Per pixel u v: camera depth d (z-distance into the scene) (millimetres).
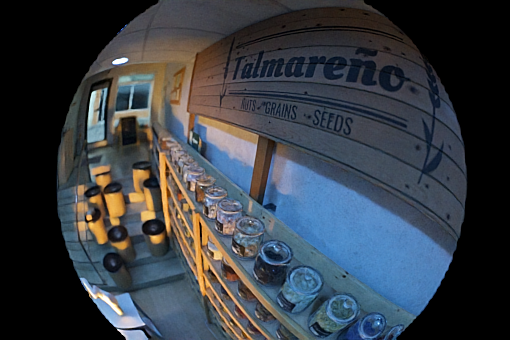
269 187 924
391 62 277
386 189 374
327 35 402
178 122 2305
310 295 446
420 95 241
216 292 964
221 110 988
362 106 394
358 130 419
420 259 348
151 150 2913
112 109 3164
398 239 435
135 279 1612
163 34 692
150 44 815
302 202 764
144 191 2186
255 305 703
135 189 2290
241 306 685
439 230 293
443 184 230
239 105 836
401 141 325
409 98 275
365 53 331
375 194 504
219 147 1314
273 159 873
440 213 238
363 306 413
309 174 717
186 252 1519
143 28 463
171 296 1764
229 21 644
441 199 237
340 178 607
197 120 1649
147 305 1460
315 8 379
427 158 269
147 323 1110
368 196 526
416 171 302
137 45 727
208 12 507
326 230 678
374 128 380
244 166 1079
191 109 1434
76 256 995
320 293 548
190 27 677
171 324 1357
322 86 478
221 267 890
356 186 559
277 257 612
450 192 207
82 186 1655
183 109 2059
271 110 669
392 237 455
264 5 448
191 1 342
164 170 1666
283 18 511
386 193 471
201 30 750
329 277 534
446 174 218
